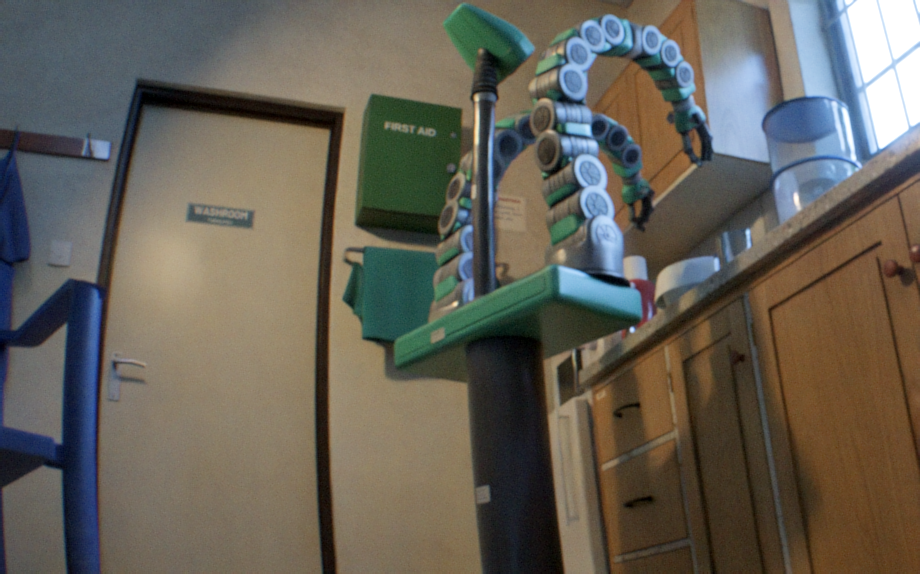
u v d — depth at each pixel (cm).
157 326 221.6
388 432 253.3
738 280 184.1
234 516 218.6
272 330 248.6
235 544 215.4
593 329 175.3
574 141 179.4
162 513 202.9
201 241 240.9
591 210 174.9
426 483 255.0
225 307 239.9
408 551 242.4
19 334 90.7
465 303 188.7
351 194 273.4
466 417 272.6
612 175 305.6
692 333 198.8
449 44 320.5
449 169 282.8
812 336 164.2
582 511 231.0
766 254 173.4
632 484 216.6
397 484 248.7
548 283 157.9
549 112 177.6
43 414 178.0
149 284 223.8
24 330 90.0
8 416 168.9
